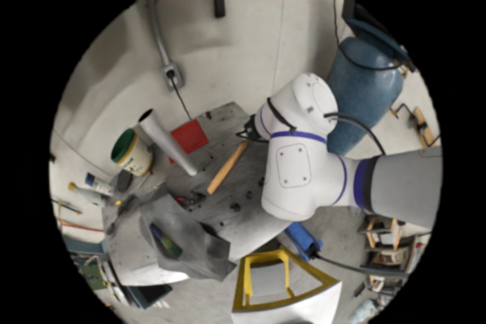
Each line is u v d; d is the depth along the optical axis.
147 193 0.314
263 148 0.396
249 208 0.308
